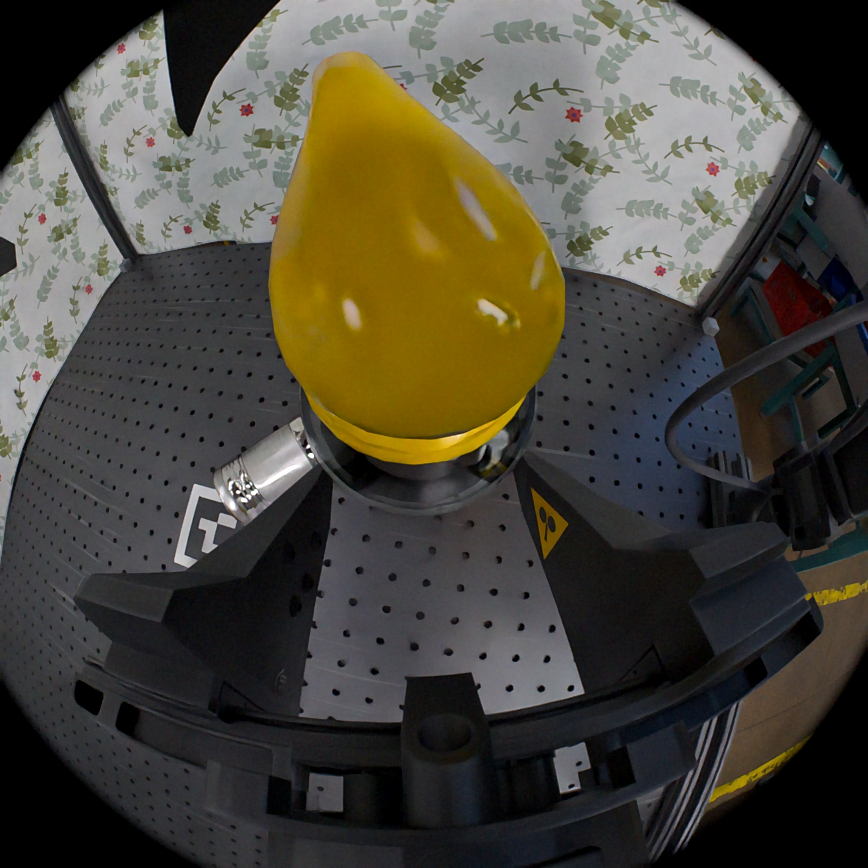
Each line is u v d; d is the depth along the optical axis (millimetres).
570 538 80
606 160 263
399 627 240
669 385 336
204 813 135
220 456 295
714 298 351
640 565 54
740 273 289
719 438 309
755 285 1157
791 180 152
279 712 62
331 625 239
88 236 332
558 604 89
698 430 313
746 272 284
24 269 221
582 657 75
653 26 105
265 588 68
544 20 139
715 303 346
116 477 281
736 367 94
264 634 64
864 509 80
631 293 396
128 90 170
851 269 451
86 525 255
